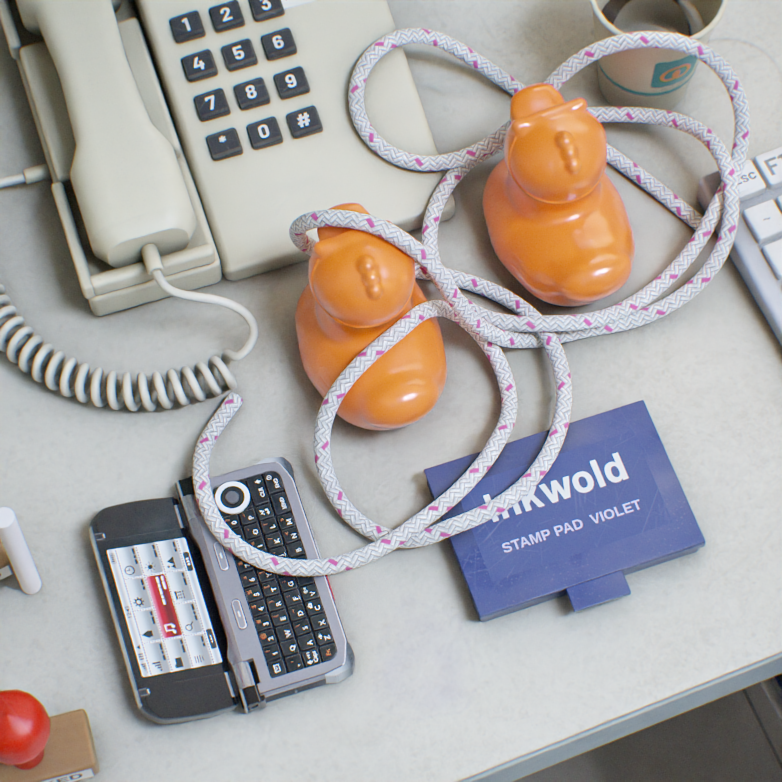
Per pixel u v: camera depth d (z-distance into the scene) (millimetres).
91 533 1012
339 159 1097
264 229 1085
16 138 1129
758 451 1050
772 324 1070
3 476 1046
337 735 989
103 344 1077
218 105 1096
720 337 1077
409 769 982
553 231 1054
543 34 1156
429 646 1007
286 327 1080
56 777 965
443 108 1136
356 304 997
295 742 987
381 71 1110
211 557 1013
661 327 1079
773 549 1027
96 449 1052
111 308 1074
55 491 1042
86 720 975
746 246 1079
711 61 1057
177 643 996
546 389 1065
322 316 1029
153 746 987
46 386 1067
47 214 1109
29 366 1062
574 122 1029
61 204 1070
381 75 1110
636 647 1007
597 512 1021
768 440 1052
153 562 1014
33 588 1013
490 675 1001
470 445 1052
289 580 1007
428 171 1098
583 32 1157
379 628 1011
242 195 1089
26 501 1040
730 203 1068
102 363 1072
